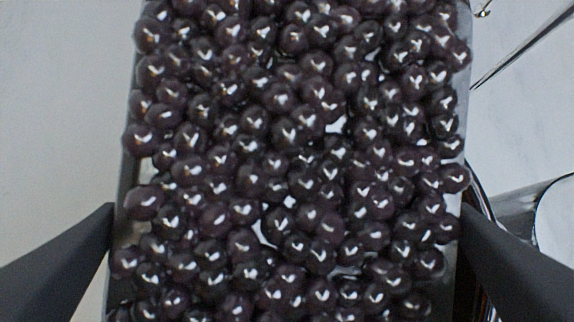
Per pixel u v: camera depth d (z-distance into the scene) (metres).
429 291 0.113
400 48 0.107
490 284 0.097
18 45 0.405
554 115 0.403
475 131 0.397
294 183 0.100
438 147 0.112
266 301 0.097
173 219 0.097
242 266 0.097
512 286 0.088
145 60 0.098
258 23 0.103
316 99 0.101
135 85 0.105
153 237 0.099
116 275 0.098
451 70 0.110
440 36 0.108
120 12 0.417
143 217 0.098
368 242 0.106
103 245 0.110
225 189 0.100
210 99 0.099
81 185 0.375
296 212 0.103
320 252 0.100
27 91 0.395
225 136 0.100
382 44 0.113
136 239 0.103
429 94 0.111
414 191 0.114
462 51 0.110
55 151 0.382
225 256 0.098
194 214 0.100
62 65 0.402
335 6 0.107
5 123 0.387
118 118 0.391
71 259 0.094
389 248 0.109
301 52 0.107
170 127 0.100
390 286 0.105
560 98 0.407
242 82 0.102
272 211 0.102
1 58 0.402
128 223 0.103
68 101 0.393
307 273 0.108
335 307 0.103
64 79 0.398
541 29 0.228
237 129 0.101
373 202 0.105
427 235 0.107
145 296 0.097
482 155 0.392
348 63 0.105
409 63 0.108
